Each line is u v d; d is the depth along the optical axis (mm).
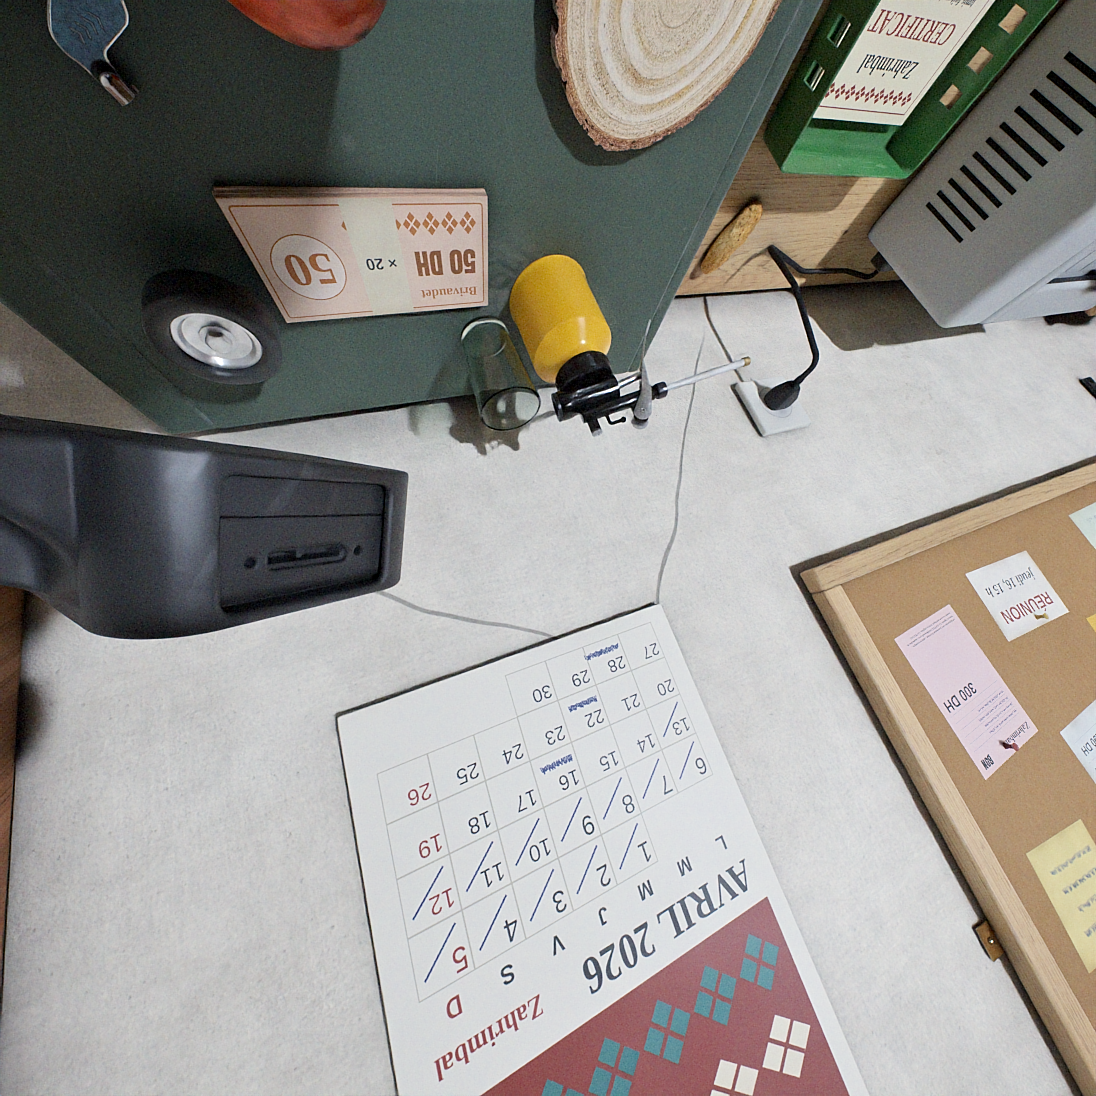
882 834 341
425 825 272
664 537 407
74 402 333
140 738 264
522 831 283
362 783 274
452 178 213
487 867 271
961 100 370
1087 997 315
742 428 487
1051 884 341
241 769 269
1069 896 341
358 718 287
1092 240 402
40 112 150
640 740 322
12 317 348
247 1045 225
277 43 154
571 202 246
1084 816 374
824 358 573
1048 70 364
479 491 382
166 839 249
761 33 194
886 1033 289
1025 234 402
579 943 266
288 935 245
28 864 233
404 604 330
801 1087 263
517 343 338
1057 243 388
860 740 369
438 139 196
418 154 199
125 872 240
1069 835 362
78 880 234
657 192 258
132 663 278
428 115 187
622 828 296
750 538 429
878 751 368
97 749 257
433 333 300
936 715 380
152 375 257
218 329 210
